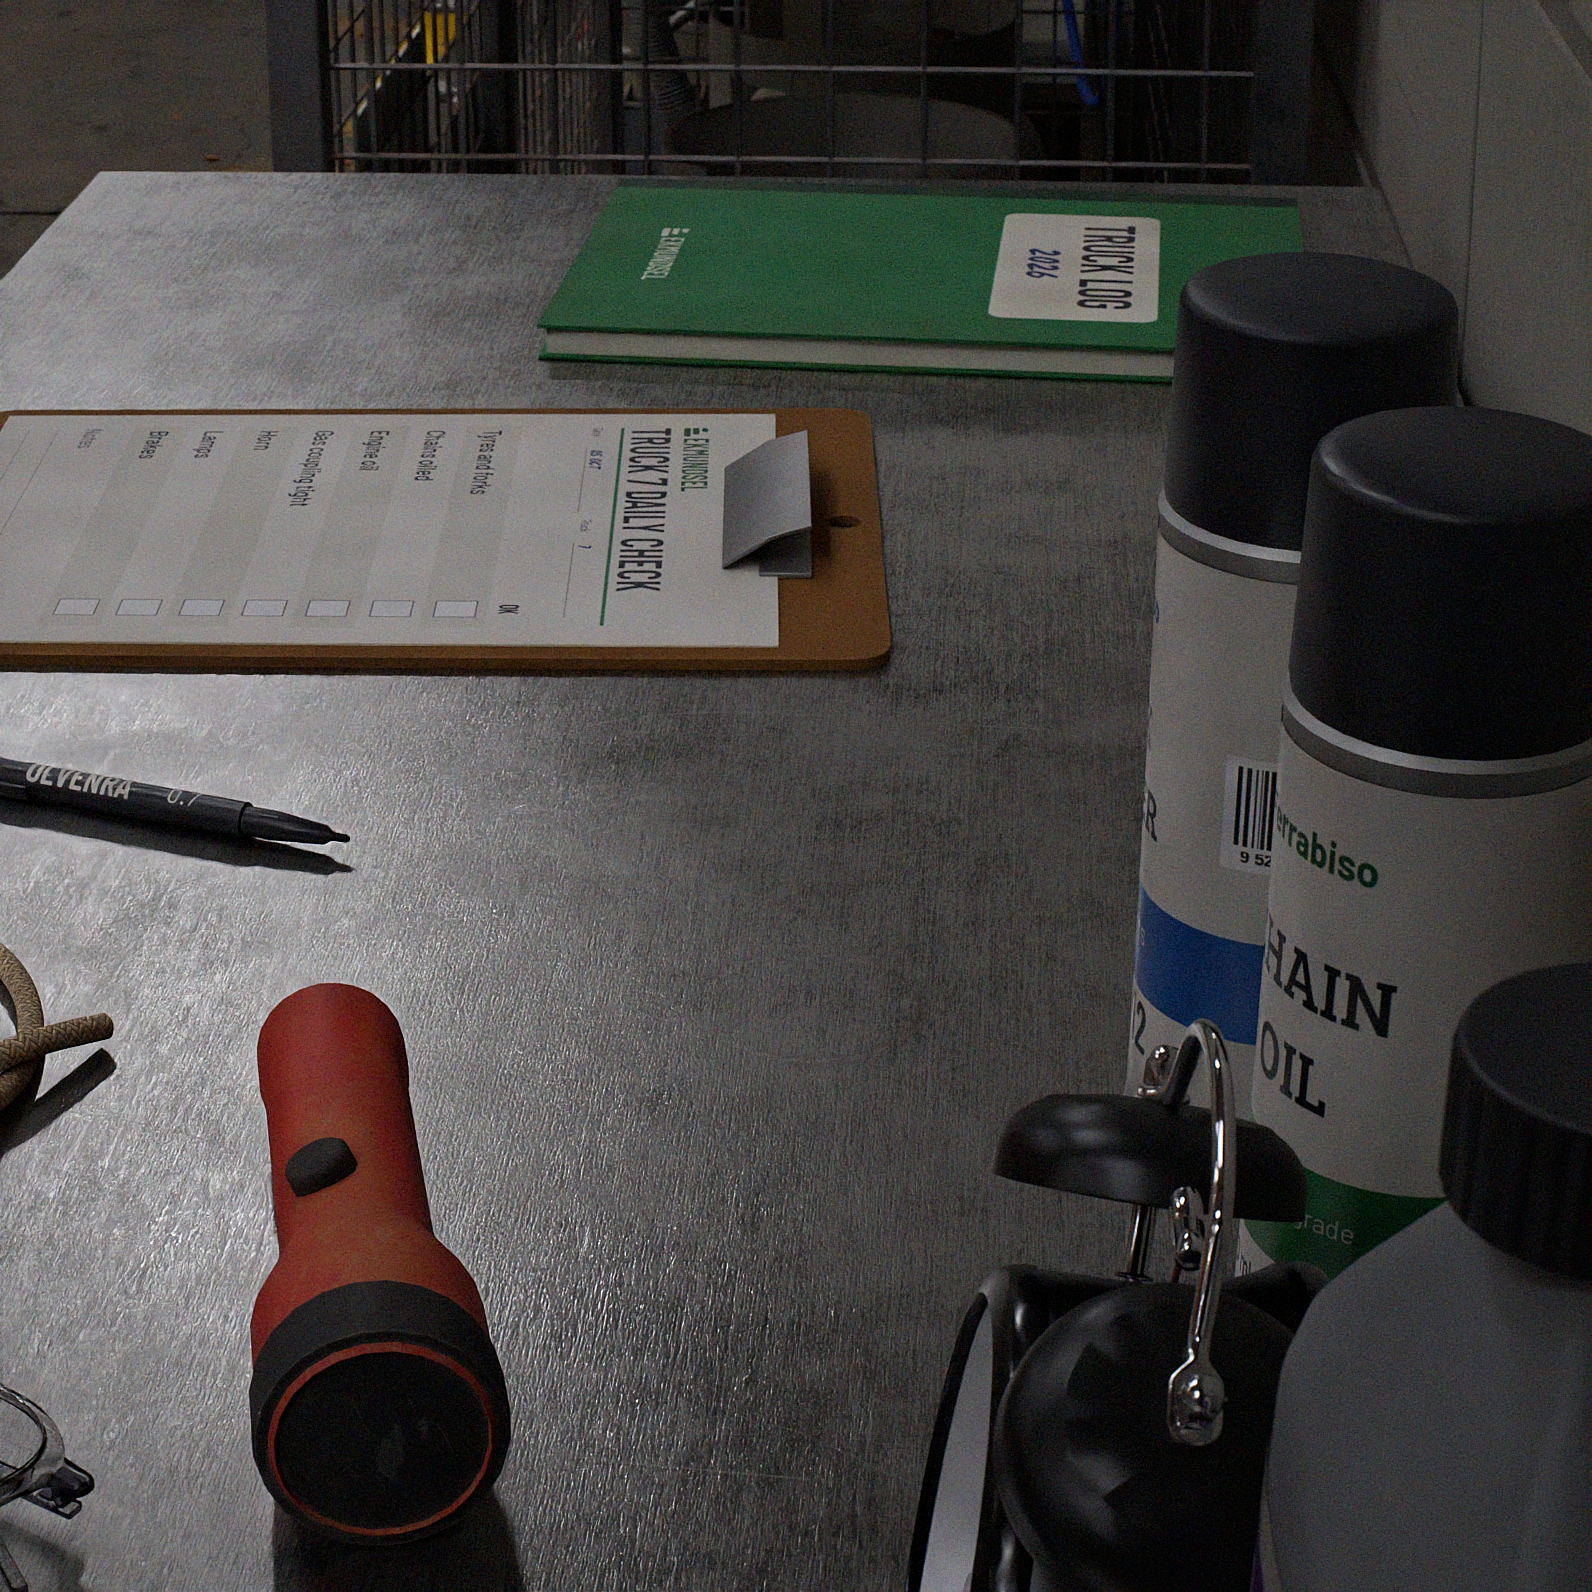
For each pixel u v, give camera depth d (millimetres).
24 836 942
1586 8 1069
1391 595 590
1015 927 860
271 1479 634
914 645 1032
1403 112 1569
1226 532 697
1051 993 826
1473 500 581
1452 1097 346
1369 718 599
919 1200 743
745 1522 640
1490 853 596
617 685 1017
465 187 1542
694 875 898
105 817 951
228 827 930
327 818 943
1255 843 713
